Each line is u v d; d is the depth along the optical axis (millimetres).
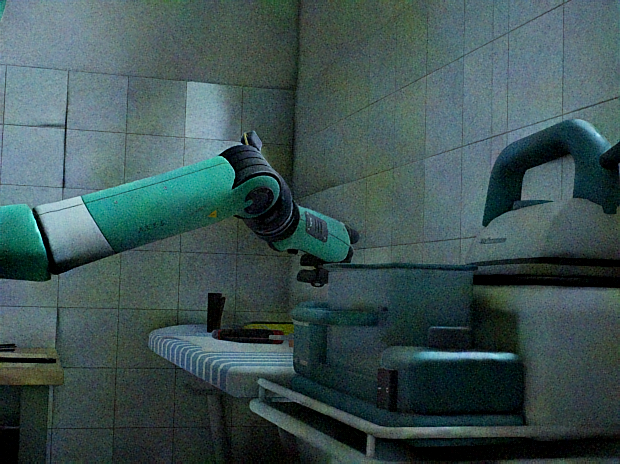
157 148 2432
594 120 1167
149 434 2385
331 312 754
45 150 2354
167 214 1067
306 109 2421
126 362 2379
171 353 1346
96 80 2399
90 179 2380
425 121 1675
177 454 2401
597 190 747
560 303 694
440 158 1605
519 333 699
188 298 2432
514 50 1373
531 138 845
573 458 664
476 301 770
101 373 2360
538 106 1299
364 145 1980
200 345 1282
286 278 2509
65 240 1020
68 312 2346
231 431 2444
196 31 2486
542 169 1281
